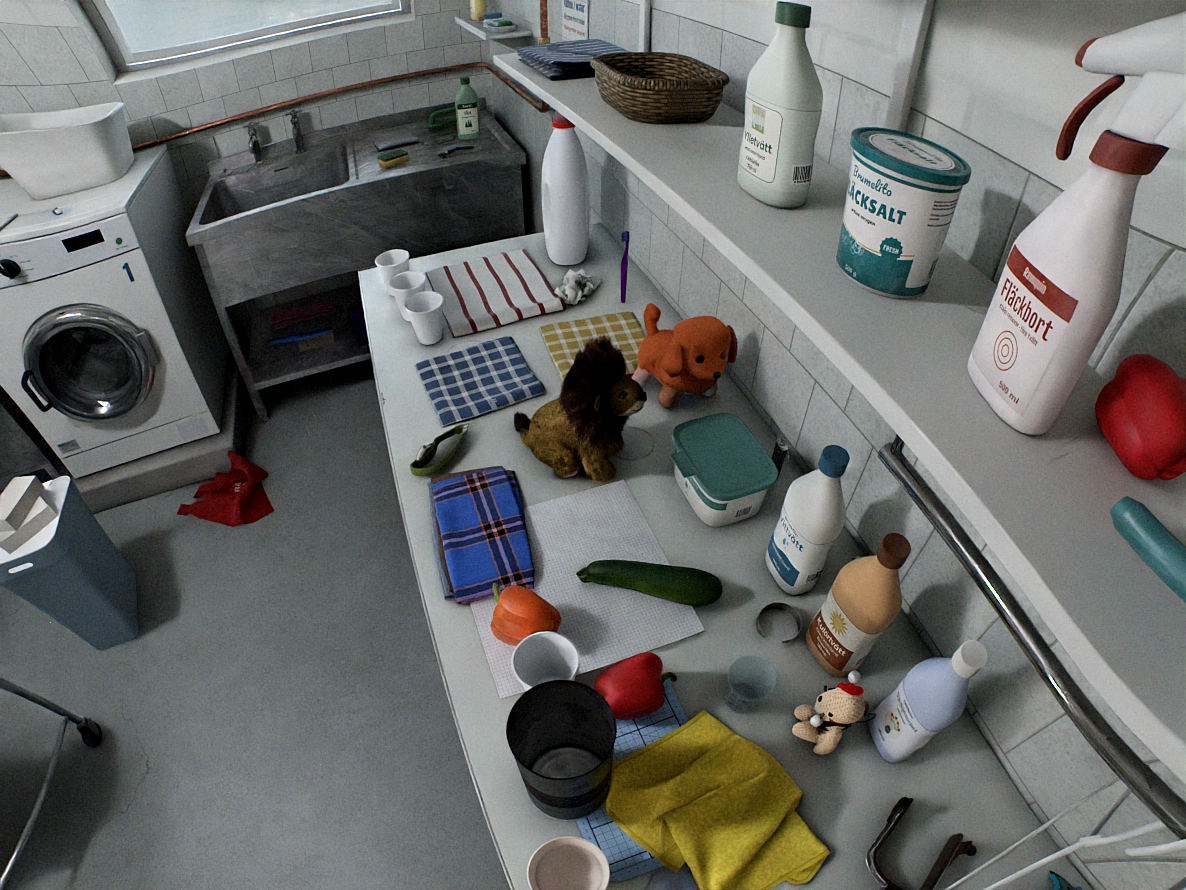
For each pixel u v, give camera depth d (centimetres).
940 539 76.5
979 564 40.3
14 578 133.7
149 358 183.8
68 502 150.7
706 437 99.2
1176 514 35.0
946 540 43.0
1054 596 31.2
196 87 191.3
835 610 74.4
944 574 76.8
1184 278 38.7
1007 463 38.6
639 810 67.9
